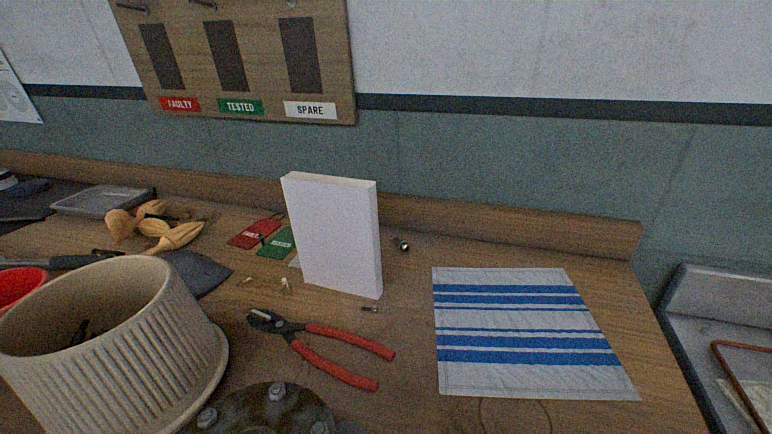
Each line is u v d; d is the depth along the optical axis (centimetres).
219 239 64.4
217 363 37.0
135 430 29.8
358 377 37.2
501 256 57.1
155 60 65.8
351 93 57.1
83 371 26.0
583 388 36.3
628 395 35.5
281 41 56.0
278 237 63.8
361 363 40.0
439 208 60.5
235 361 40.7
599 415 33.9
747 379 46.9
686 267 53.2
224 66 61.8
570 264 54.7
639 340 41.6
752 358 49.7
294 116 62.7
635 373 37.8
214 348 37.1
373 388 36.2
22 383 25.3
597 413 34.1
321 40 53.9
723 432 41.3
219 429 25.9
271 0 53.1
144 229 63.7
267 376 38.8
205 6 57.0
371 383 36.5
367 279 47.4
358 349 41.7
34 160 92.3
